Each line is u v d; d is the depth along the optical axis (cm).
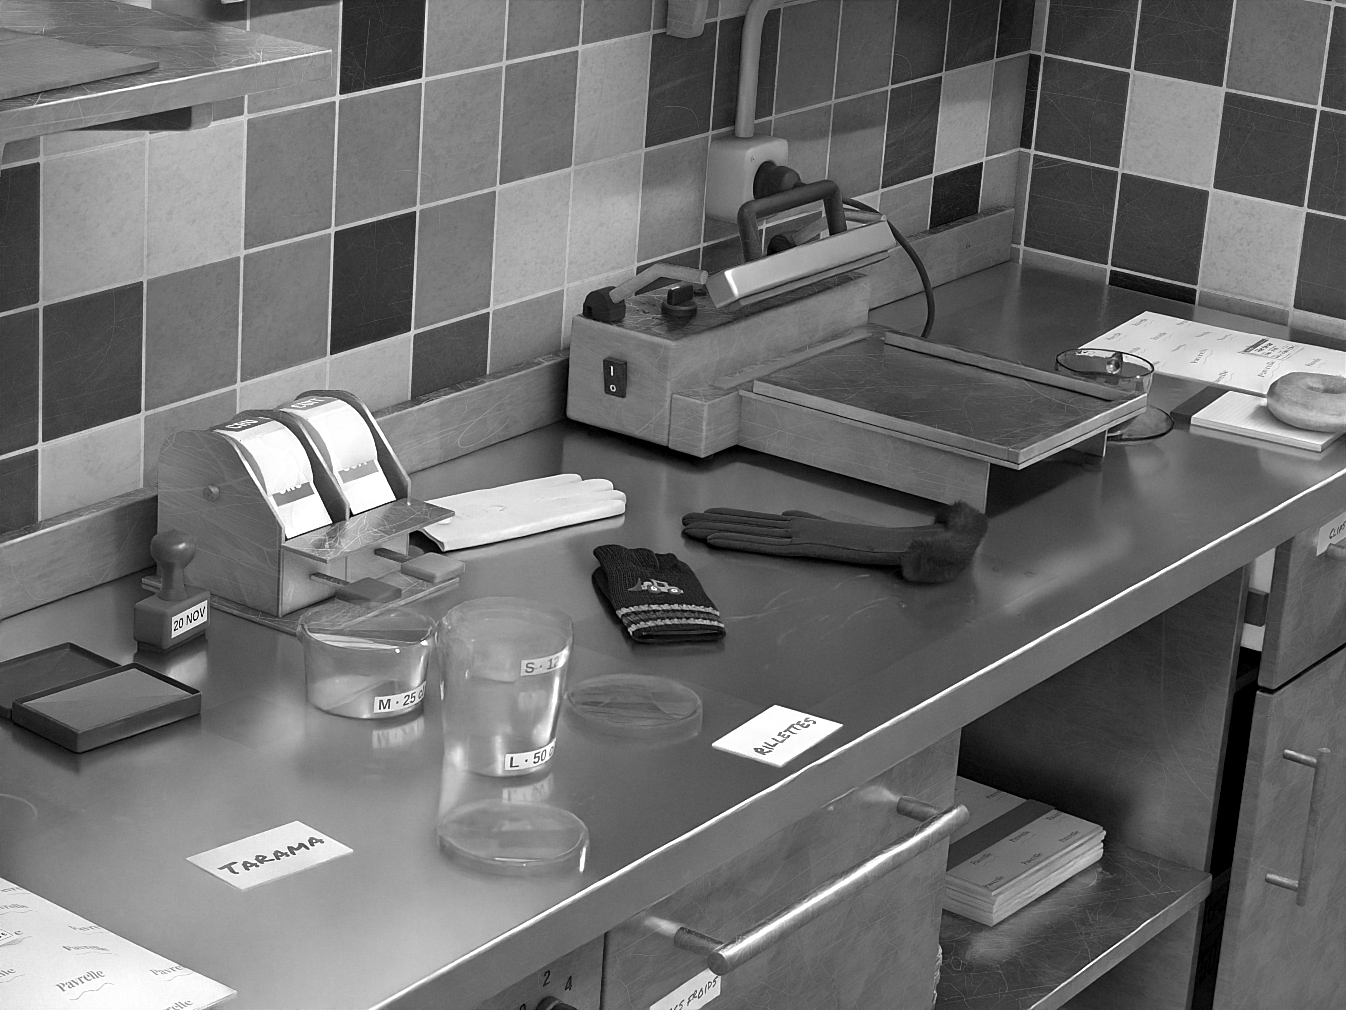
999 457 269.6
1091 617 255.1
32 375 236.4
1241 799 302.3
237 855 203.0
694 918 218.3
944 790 245.4
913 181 337.8
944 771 244.6
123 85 198.3
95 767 214.2
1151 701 304.2
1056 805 313.0
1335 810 319.6
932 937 250.0
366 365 268.8
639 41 290.1
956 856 296.0
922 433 273.4
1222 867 319.2
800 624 247.7
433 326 275.1
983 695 242.3
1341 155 334.3
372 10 258.2
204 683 228.8
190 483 242.5
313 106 255.1
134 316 243.9
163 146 242.0
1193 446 297.0
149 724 220.1
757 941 216.2
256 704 225.9
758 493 276.0
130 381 245.3
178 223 245.4
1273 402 302.0
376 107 261.6
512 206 280.3
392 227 267.2
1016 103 352.5
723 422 282.5
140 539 247.6
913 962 248.3
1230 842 324.9
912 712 233.4
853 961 239.7
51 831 204.6
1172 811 305.7
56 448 240.4
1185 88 342.6
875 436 277.0
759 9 301.7
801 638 244.9
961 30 338.4
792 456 282.5
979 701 242.0
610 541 262.2
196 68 204.4
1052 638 250.0
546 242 285.8
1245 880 304.1
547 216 285.0
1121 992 313.7
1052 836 301.8
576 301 291.9
